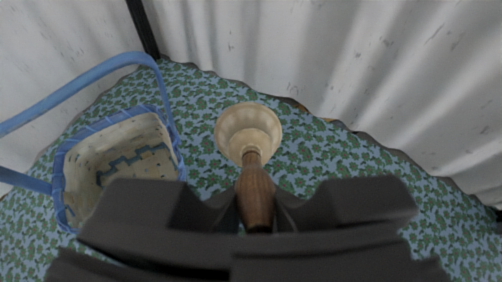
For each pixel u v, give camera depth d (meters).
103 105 0.422
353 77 0.280
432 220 0.242
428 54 0.181
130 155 0.301
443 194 0.266
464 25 0.128
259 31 0.301
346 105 0.339
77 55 0.341
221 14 0.312
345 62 0.260
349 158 0.326
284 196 0.090
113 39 0.393
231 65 0.416
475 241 0.204
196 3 0.321
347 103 0.334
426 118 0.242
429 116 0.236
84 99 0.404
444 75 0.179
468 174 0.246
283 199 0.085
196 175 0.315
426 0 0.136
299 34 0.281
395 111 0.278
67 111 0.381
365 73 0.267
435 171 0.280
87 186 0.238
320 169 0.316
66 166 0.211
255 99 0.413
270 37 0.302
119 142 0.274
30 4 0.202
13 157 0.275
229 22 0.323
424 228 0.237
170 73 0.479
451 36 0.147
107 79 0.440
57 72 0.312
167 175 0.311
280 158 0.330
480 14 0.110
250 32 0.319
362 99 0.302
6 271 0.187
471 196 0.955
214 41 0.378
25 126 0.287
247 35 0.332
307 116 0.384
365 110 0.307
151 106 0.250
